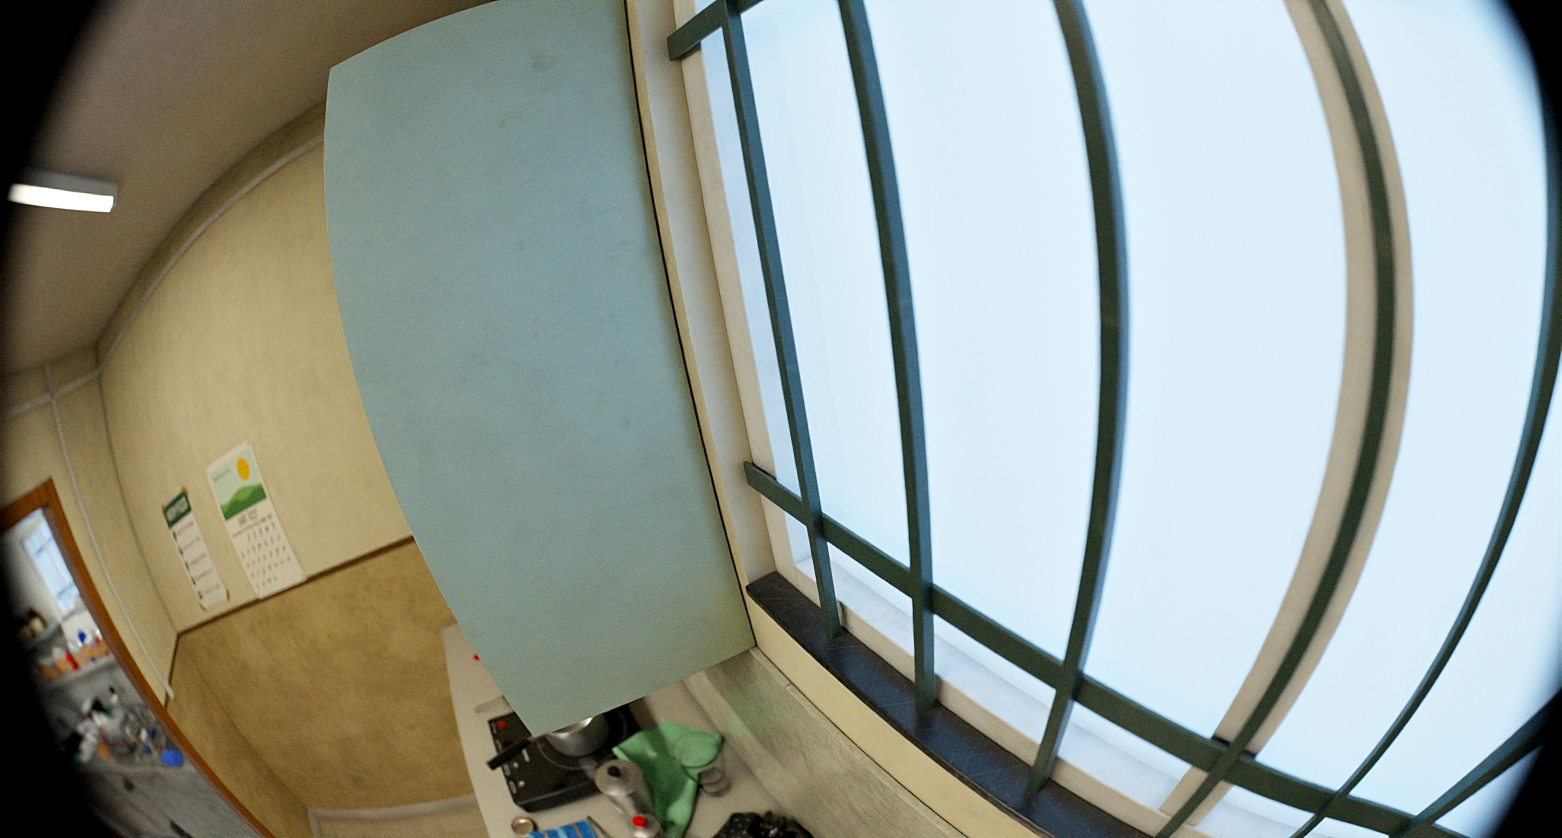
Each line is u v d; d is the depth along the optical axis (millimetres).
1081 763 266
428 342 369
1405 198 52
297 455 1124
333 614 1241
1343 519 100
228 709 758
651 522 507
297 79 619
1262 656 149
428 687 1474
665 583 528
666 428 494
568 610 480
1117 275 164
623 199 426
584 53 371
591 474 467
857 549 391
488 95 341
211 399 855
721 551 553
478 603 431
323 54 615
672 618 541
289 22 335
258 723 910
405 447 374
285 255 978
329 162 276
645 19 367
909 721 366
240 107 445
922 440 293
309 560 1177
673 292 465
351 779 1244
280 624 1090
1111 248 163
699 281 455
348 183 294
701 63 369
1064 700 240
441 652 1493
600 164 408
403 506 380
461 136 340
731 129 394
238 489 968
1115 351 175
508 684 459
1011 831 288
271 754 918
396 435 368
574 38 361
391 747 1386
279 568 1094
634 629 521
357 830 1138
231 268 833
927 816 374
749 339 447
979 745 331
